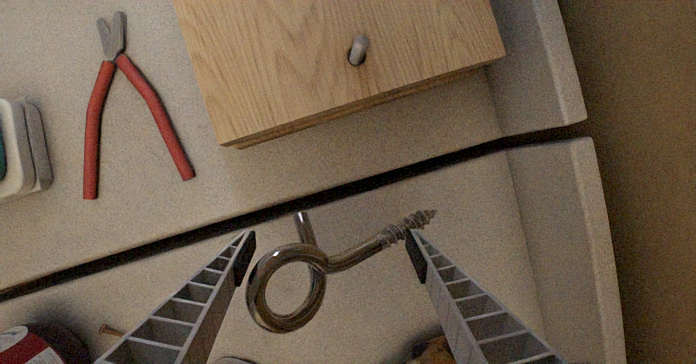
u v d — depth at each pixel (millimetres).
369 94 213
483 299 113
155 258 260
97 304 256
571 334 257
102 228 253
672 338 200
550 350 88
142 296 260
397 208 277
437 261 140
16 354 189
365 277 278
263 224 268
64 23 238
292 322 147
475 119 279
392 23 211
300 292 273
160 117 244
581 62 220
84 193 241
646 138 188
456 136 278
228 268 125
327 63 209
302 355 277
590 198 208
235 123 205
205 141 257
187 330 95
